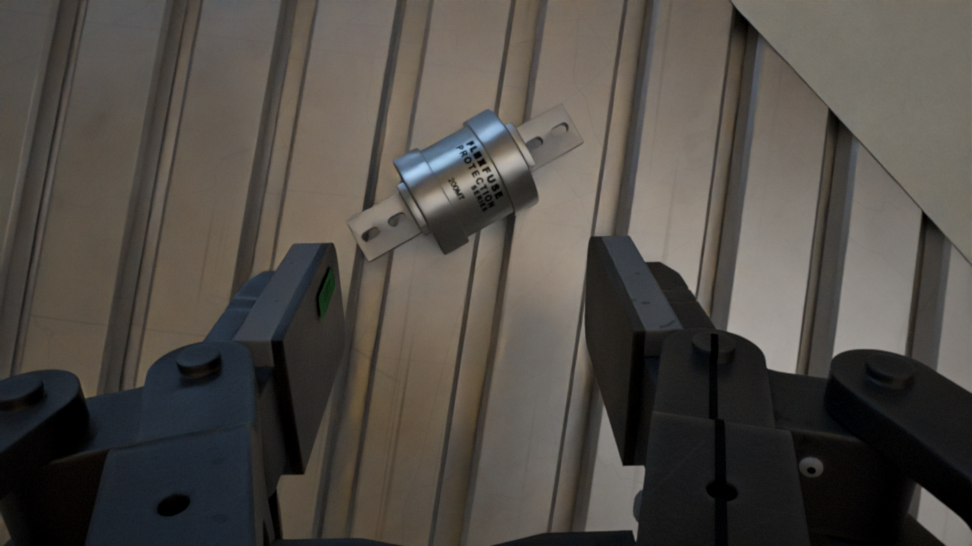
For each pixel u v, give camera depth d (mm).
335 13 203
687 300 106
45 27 199
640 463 98
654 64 206
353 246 200
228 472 56
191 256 198
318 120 201
